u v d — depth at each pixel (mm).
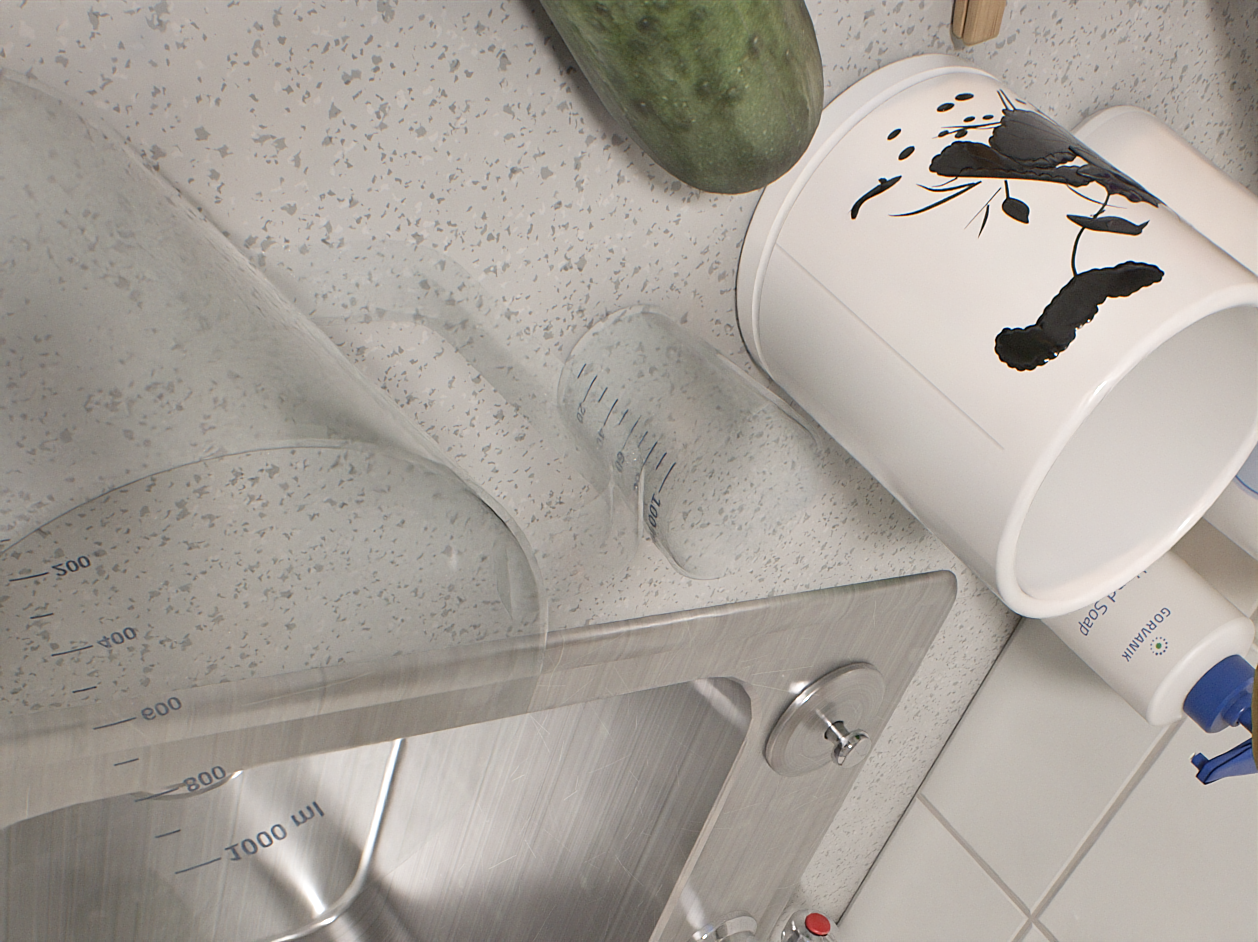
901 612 644
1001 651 745
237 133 311
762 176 346
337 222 341
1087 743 718
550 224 379
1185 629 543
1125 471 461
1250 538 466
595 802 738
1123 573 451
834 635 622
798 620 592
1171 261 368
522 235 376
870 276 394
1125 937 731
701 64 312
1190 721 673
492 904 834
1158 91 493
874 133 397
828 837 782
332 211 338
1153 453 456
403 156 339
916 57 410
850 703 660
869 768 750
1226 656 551
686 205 402
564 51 345
